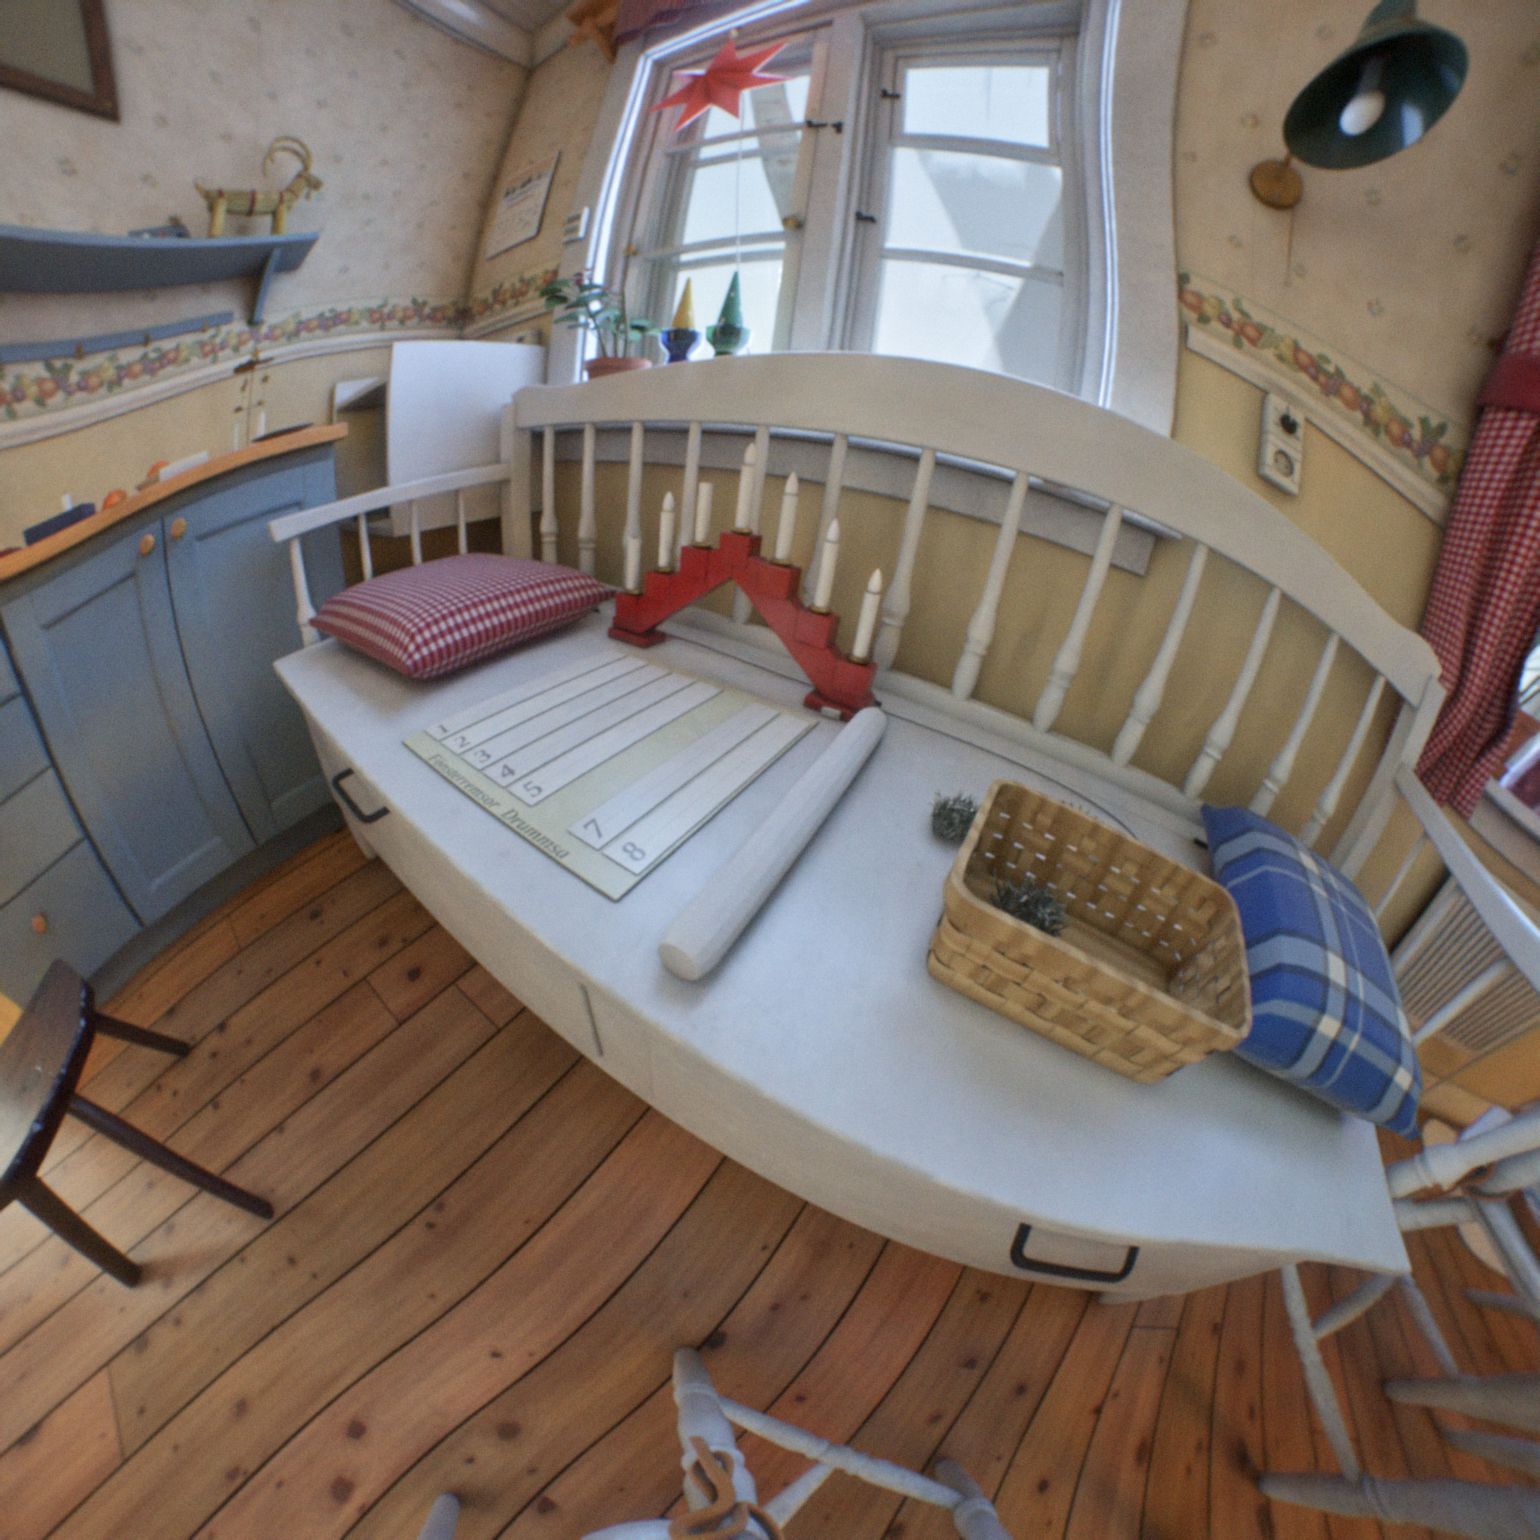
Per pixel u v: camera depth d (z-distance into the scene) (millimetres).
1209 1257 137
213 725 585
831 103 290
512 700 556
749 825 432
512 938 429
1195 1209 140
